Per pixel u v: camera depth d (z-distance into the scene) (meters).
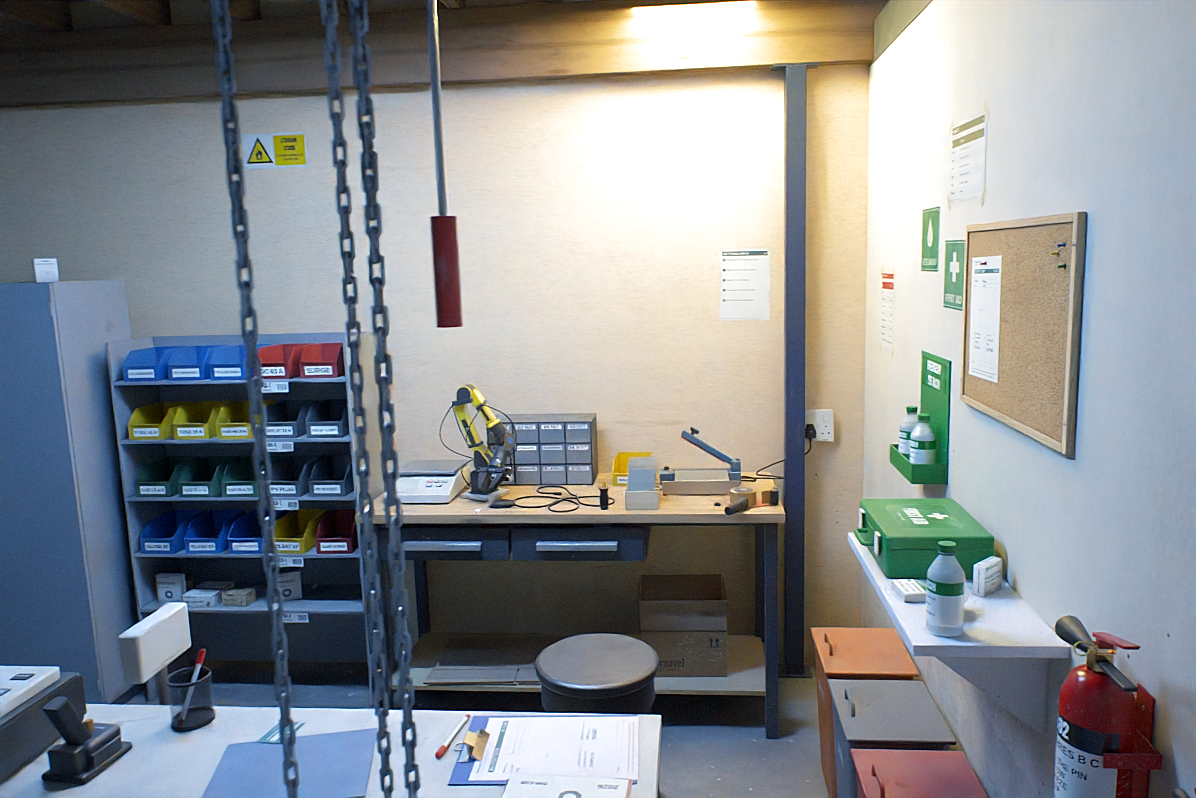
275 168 3.750
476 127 3.647
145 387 3.731
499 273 3.734
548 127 3.620
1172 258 1.315
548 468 3.597
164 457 3.857
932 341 2.628
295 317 3.847
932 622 1.761
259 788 1.515
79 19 3.729
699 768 3.124
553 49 3.474
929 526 2.120
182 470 3.605
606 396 3.774
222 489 3.553
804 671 3.811
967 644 1.715
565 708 2.267
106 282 3.644
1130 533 1.455
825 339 3.651
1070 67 1.654
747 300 3.655
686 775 3.084
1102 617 1.560
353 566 3.868
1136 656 1.442
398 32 3.519
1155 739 1.386
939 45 2.507
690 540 3.840
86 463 3.507
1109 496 1.526
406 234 3.744
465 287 3.757
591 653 2.412
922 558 2.052
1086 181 1.595
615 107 3.583
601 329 3.731
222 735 1.699
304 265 3.807
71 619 3.535
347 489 3.534
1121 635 1.491
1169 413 1.330
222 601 3.728
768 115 3.534
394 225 3.743
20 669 1.710
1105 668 1.371
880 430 3.374
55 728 1.685
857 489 3.737
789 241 3.506
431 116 3.657
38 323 3.349
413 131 3.674
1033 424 1.830
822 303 3.630
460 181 3.688
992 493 2.123
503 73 3.506
